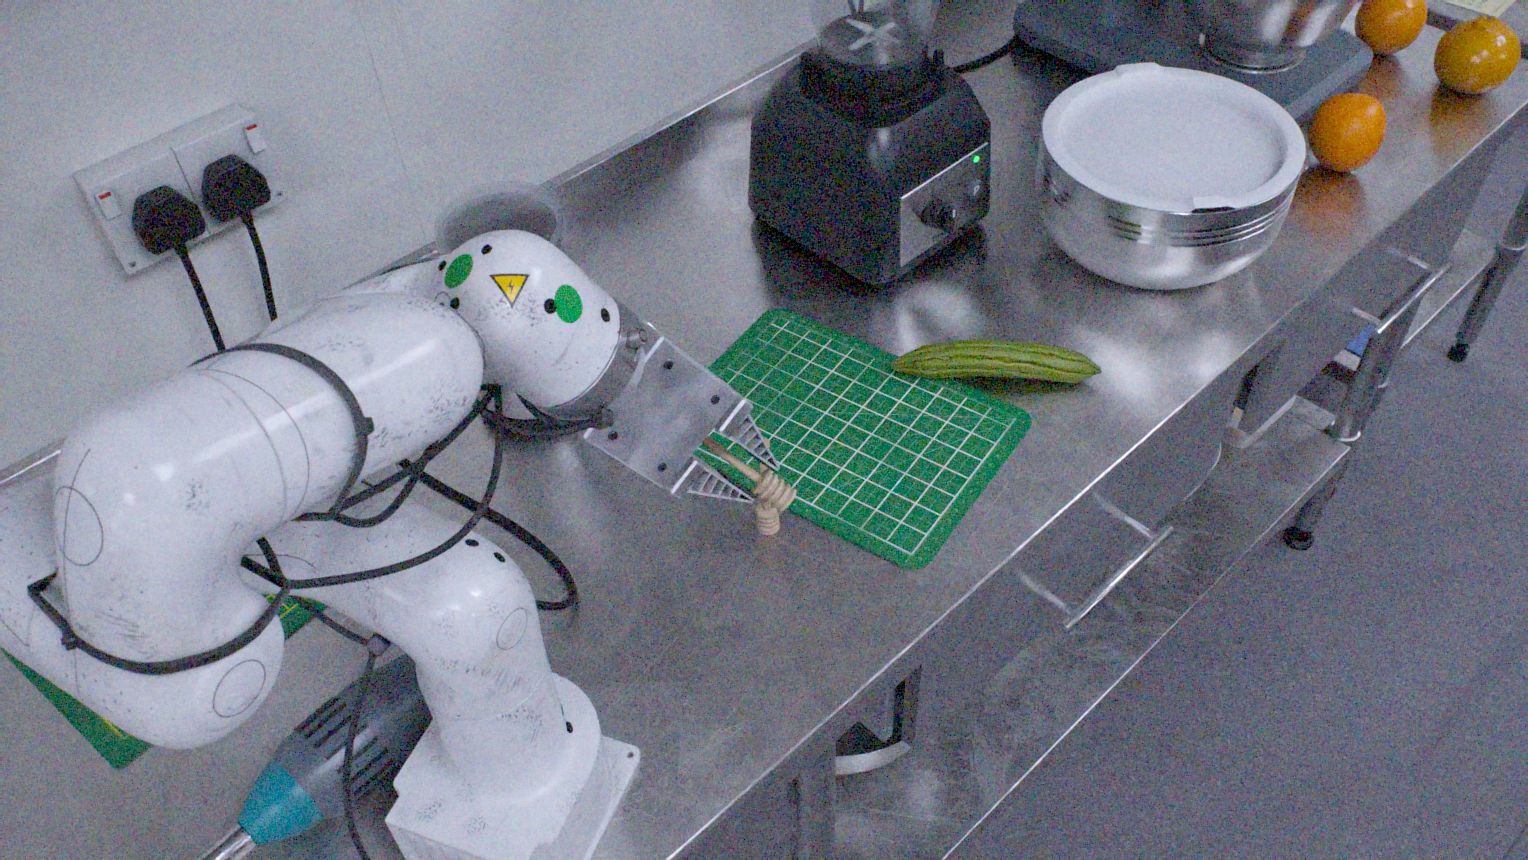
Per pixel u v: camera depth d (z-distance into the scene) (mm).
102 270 1073
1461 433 2357
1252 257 1246
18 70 948
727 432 814
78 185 1018
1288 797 1881
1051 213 1277
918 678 1088
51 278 1046
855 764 1531
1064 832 1856
